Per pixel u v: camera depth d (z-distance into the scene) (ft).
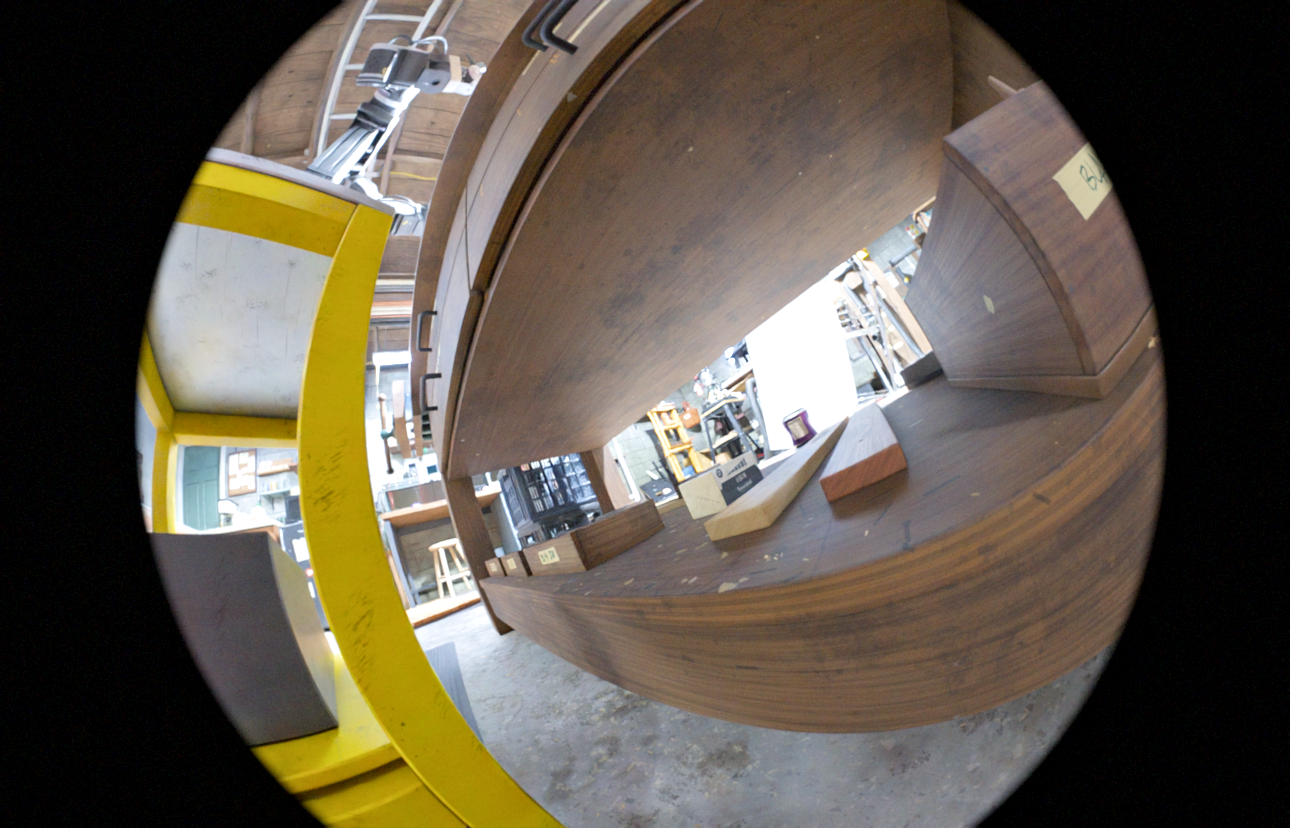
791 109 0.494
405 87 0.490
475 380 1.228
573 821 0.209
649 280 1.157
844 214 1.077
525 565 1.325
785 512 0.563
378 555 0.231
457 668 1.268
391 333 7.230
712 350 2.215
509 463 2.618
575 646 0.772
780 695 0.293
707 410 11.029
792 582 0.272
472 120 0.789
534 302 0.983
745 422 16.663
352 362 0.286
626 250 0.942
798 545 0.360
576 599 0.639
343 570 0.179
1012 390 0.240
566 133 0.518
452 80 0.654
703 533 0.770
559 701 0.822
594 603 0.577
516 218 0.716
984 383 0.352
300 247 0.229
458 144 0.877
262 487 3.020
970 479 0.189
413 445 7.474
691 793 0.280
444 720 0.167
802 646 0.275
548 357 1.365
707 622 0.360
